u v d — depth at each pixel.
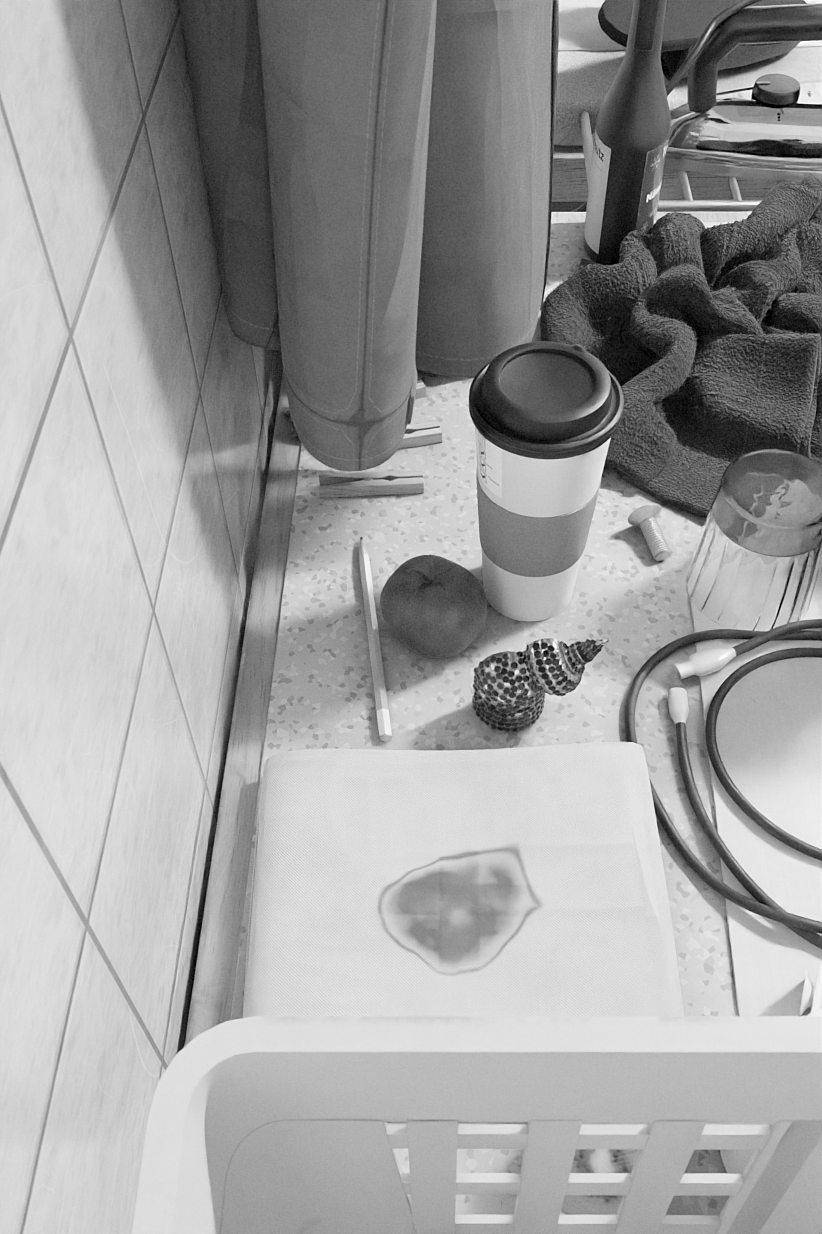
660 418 0.792
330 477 0.799
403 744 0.672
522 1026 0.328
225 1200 0.348
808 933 0.587
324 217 0.510
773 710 0.680
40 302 0.372
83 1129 0.424
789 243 0.860
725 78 1.164
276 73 0.486
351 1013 0.548
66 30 0.395
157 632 0.527
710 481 0.795
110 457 0.451
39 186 0.370
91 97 0.423
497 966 0.565
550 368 0.622
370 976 0.561
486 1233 0.443
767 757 0.659
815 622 0.708
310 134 0.483
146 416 0.504
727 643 0.711
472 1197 0.521
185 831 0.587
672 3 1.115
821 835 0.628
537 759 0.637
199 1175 0.324
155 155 0.516
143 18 0.494
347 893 0.589
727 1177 0.401
